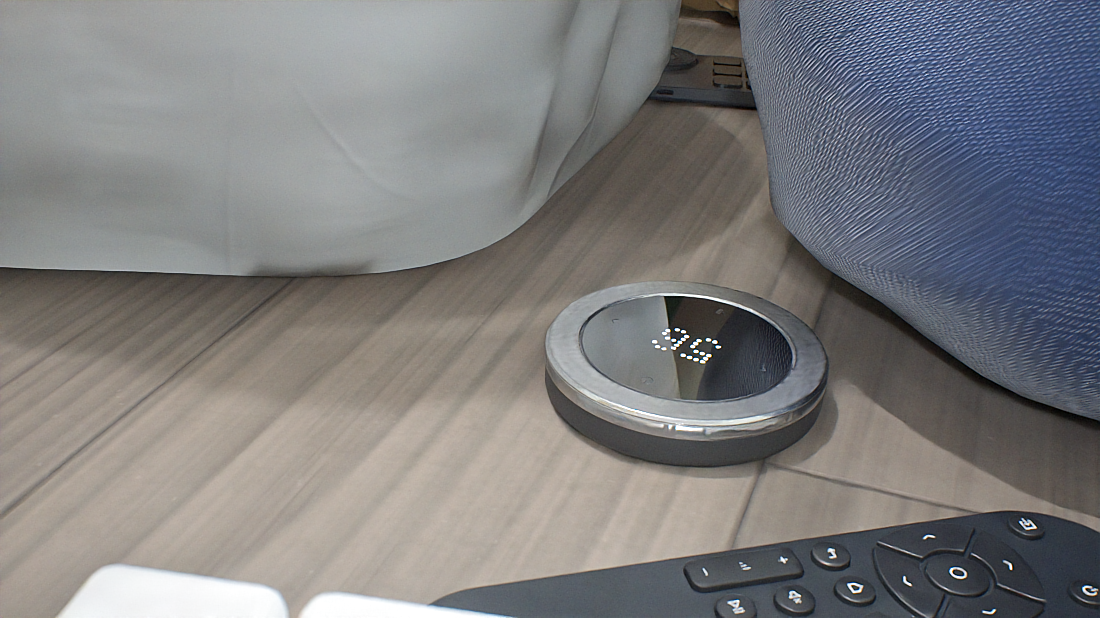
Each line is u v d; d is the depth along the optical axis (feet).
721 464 1.141
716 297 1.328
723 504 1.107
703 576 0.940
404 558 1.027
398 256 1.521
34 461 1.126
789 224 1.306
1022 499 1.129
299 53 2.230
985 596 0.933
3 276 1.438
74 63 2.134
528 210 1.657
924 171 1.066
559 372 1.185
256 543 1.037
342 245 1.543
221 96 2.013
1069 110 0.975
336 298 1.420
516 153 1.838
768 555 0.964
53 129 1.856
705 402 1.147
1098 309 1.015
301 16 2.442
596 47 2.329
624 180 1.761
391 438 1.178
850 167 1.158
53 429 1.171
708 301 1.321
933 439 1.210
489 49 2.294
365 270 1.485
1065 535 1.009
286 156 1.795
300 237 1.559
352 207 1.645
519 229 1.603
